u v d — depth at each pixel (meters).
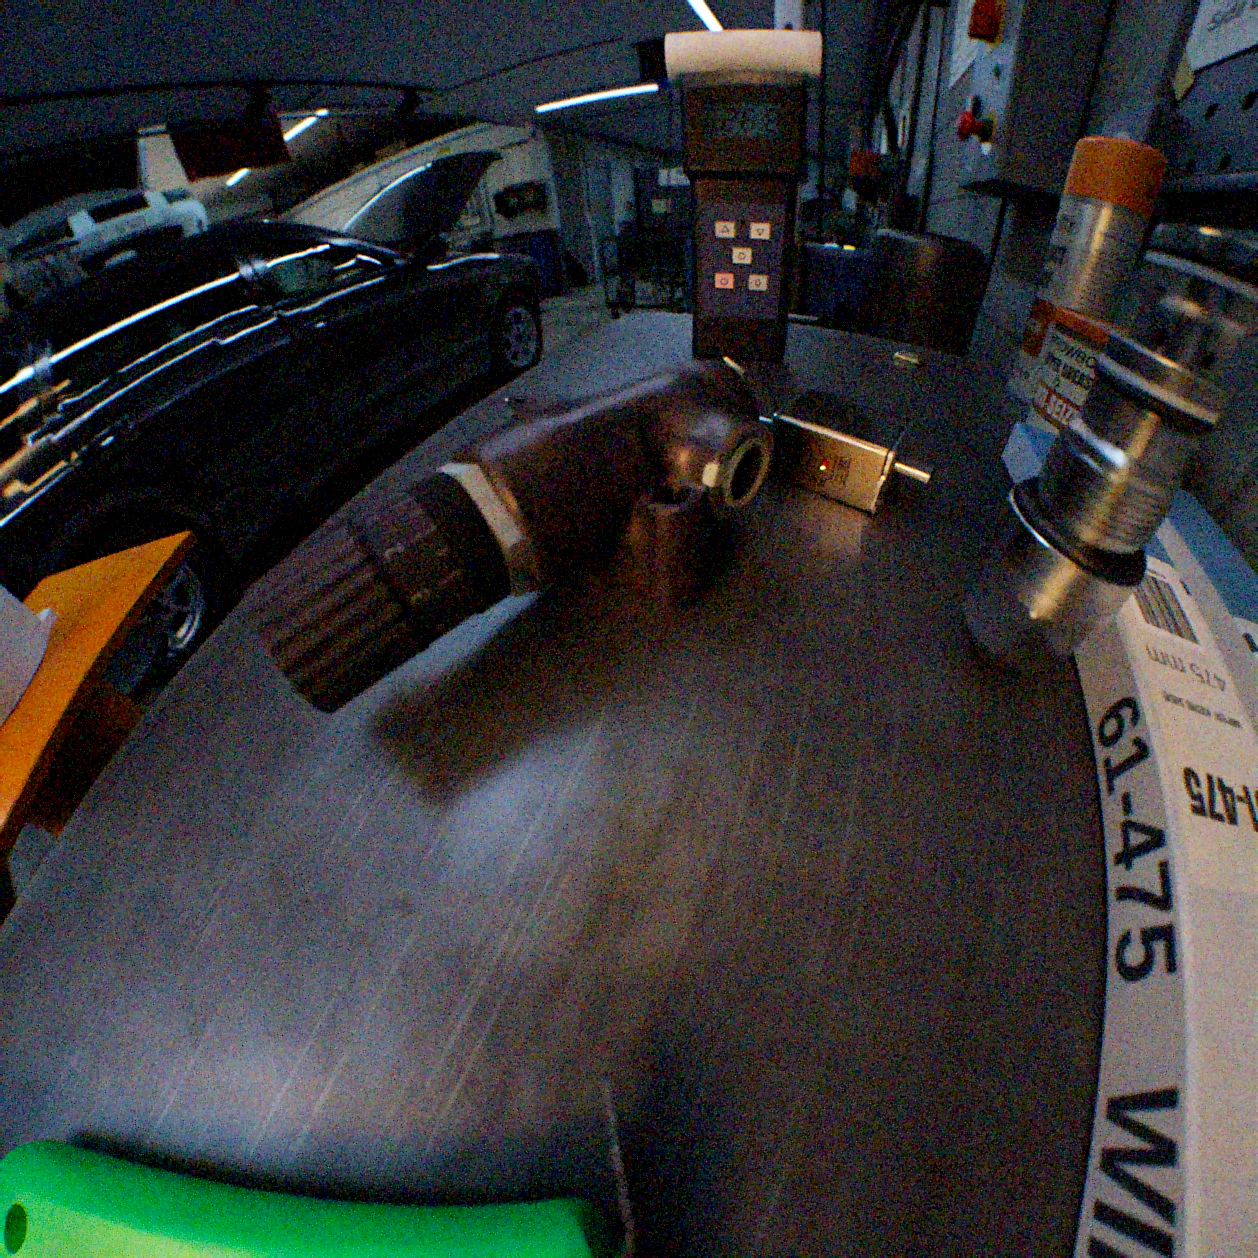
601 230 5.866
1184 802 0.054
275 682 0.130
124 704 0.267
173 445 1.045
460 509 0.094
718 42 0.137
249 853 0.091
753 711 0.113
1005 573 0.090
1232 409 0.122
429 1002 0.071
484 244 5.063
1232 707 0.064
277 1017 0.065
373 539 0.087
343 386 1.631
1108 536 0.065
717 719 0.112
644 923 0.082
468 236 5.185
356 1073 0.059
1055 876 0.072
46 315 0.566
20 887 0.690
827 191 4.932
